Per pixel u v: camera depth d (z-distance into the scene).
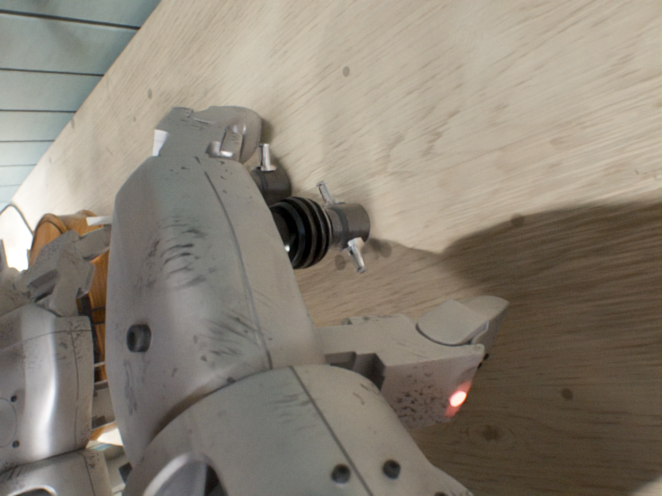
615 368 0.223
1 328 0.301
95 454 0.301
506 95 0.242
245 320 0.115
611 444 0.228
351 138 0.314
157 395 0.111
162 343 0.112
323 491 0.080
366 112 0.303
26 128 0.660
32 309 0.300
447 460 0.295
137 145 0.517
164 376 0.110
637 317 0.214
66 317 0.306
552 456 0.249
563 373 0.240
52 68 0.534
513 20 0.234
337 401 0.097
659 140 0.200
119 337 0.141
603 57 0.210
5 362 0.295
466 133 0.259
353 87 0.307
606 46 0.209
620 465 0.227
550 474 0.251
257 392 0.096
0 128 0.641
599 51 0.211
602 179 0.217
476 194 0.260
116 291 0.145
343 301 0.338
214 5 0.395
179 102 0.450
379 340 0.149
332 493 0.080
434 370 0.149
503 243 0.253
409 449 0.095
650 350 0.212
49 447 0.285
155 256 0.121
